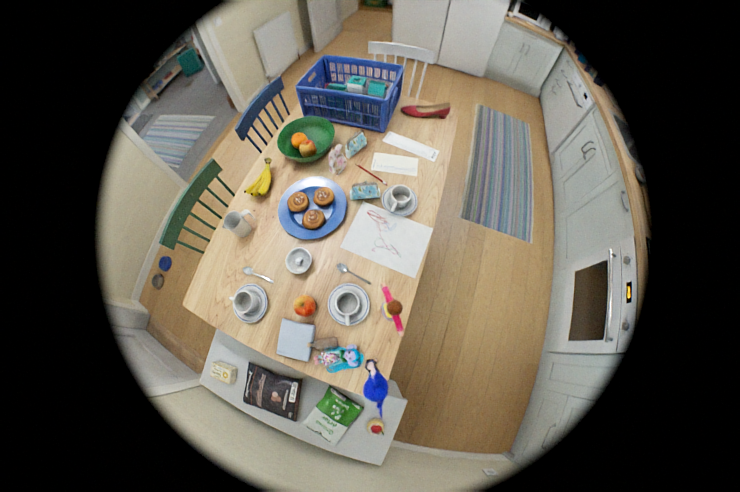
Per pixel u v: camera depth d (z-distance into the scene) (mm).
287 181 962
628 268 753
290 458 708
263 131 2044
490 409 1231
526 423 1123
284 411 824
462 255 1620
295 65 2484
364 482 681
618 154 922
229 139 2022
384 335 750
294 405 833
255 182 911
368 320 768
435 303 1501
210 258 835
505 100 2290
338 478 669
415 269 831
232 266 826
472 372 1333
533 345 1378
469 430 1183
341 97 925
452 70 2465
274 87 1050
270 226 887
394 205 854
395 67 994
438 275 1568
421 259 845
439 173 982
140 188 1279
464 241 1658
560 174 1672
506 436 1142
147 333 1307
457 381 1315
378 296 797
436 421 1219
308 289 802
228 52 1556
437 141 1050
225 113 2178
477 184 1831
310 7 1956
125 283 1274
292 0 1860
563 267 1383
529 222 1715
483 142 2006
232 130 2068
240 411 916
